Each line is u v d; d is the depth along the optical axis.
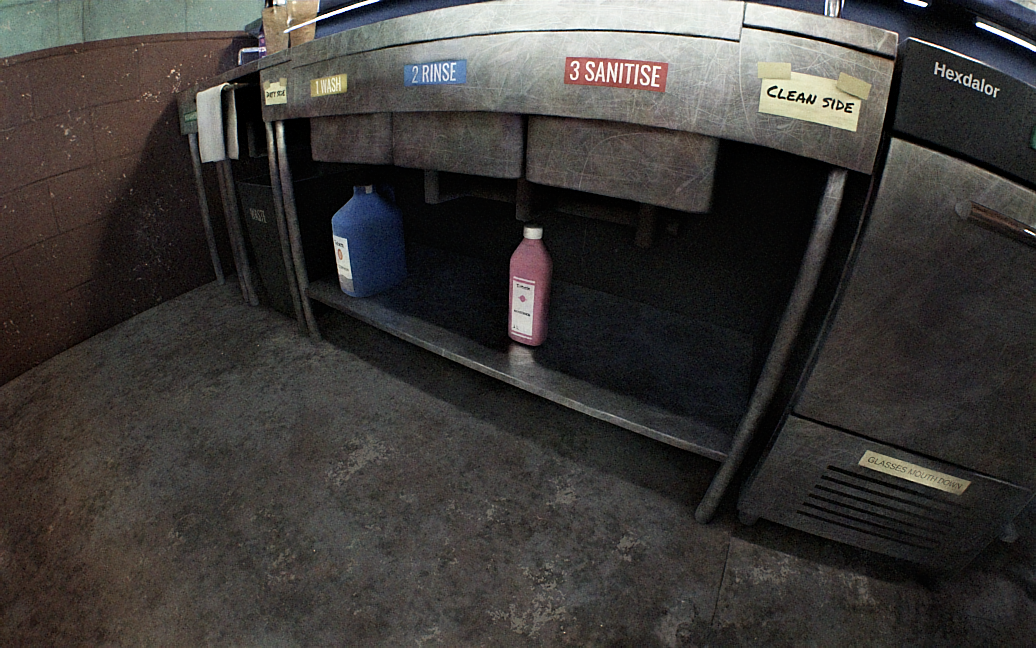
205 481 0.626
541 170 0.551
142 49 0.830
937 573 0.489
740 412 0.701
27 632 0.222
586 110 0.463
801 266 0.446
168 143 1.068
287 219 0.917
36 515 0.399
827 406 0.464
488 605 0.531
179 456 0.660
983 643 0.359
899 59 0.286
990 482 0.367
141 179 1.017
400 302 0.984
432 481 0.734
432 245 1.359
